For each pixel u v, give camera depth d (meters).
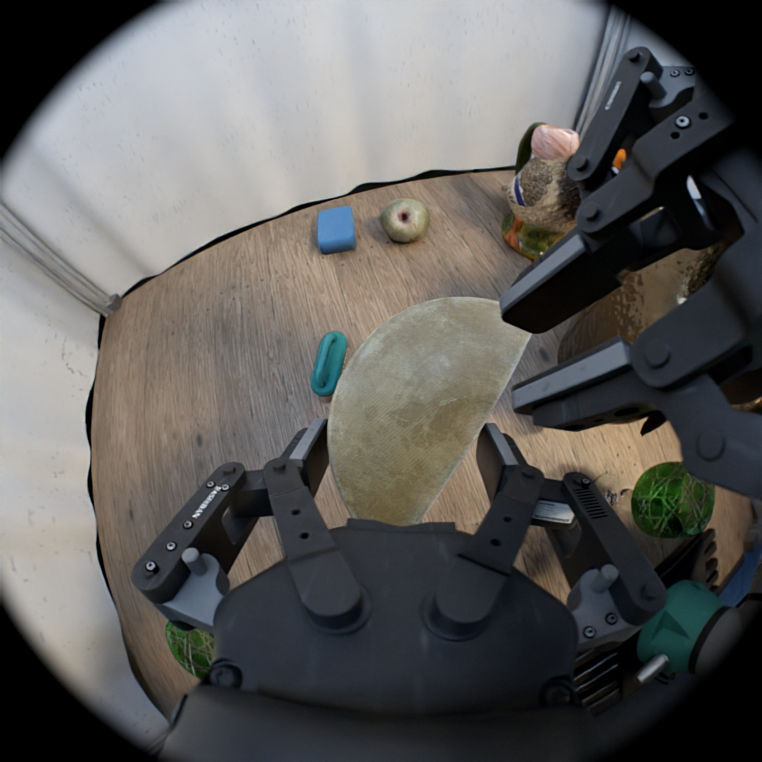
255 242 0.459
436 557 0.061
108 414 0.370
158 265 0.452
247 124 0.297
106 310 0.439
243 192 0.411
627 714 0.354
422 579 0.055
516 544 0.056
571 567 0.066
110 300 0.435
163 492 0.319
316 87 0.271
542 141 0.255
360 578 0.056
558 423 0.062
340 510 0.302
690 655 0.084
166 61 0.143
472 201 0.453
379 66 0.262
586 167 0.051
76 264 0.333
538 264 0.076
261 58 0.205
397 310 0.381
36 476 0.219
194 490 0.319
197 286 0.439
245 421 0.346
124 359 0.406
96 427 0.364
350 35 0.208
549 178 0.272
